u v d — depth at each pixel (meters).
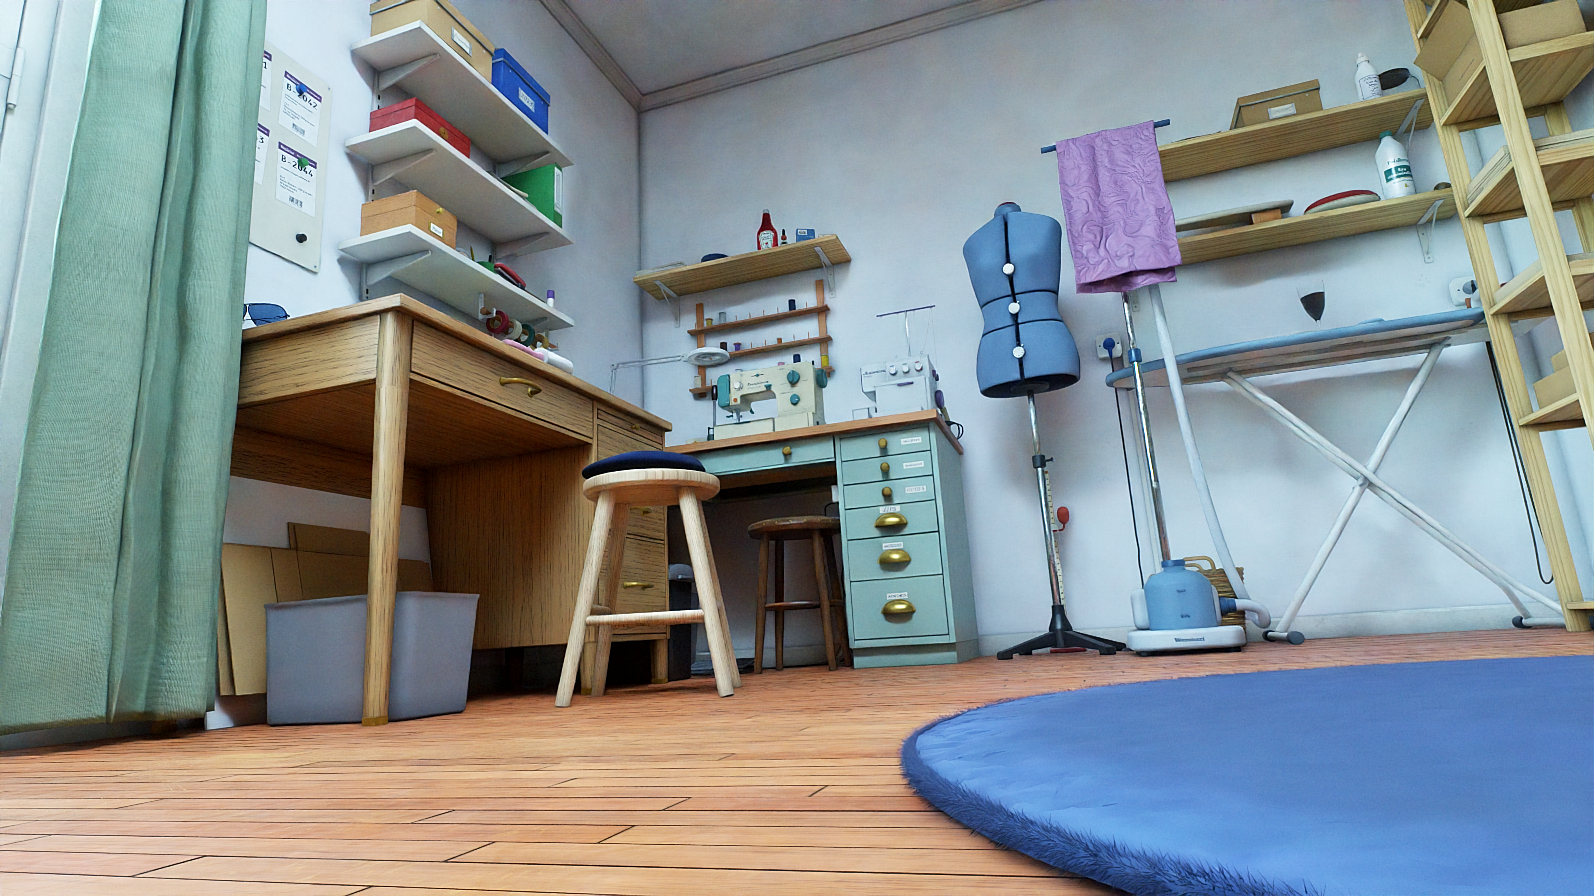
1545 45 1.987
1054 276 2.705
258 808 0.605
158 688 1.346
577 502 2.062
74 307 1.327
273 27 1.997
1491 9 2.039
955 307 3.189
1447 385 2.621
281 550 1.745
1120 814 0.336
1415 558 2.559
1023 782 0.426
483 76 2.368
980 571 2.968
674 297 3.595
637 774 0.654
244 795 0.672
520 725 1.189
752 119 3.654
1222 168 2.951
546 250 2.991
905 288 3.269
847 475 2.581
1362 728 0.507
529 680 2.573
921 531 2.473
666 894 0.332
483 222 2.556
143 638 1.371
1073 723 0.622
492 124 2.551
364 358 1.507
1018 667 1.953
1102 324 2.999
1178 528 2.789
